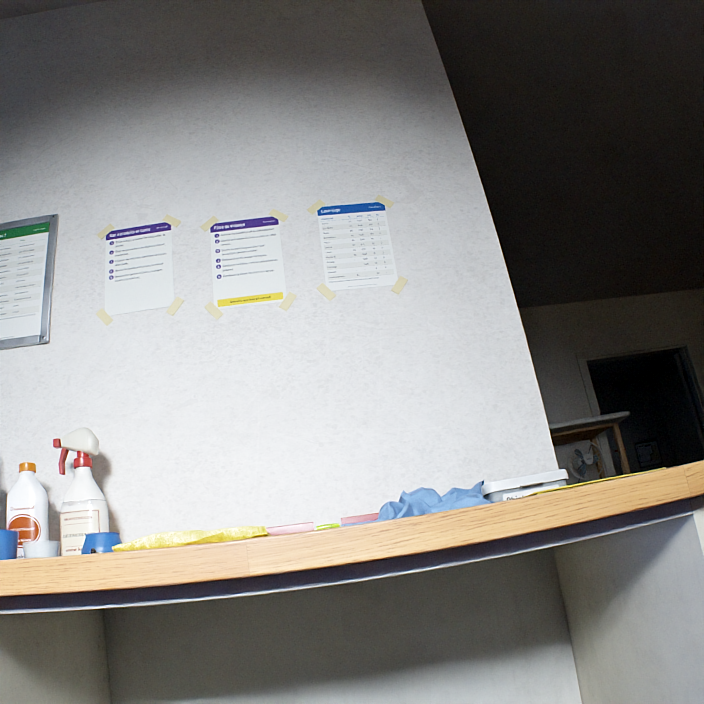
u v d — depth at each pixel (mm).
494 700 931
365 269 1255
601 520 596
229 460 1099
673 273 4102
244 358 1174
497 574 1012
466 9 1819
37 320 1182
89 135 1375
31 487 945
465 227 1306
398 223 1302
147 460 1092
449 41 1946
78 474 963
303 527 991
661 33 1969
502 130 2438
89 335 1180
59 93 1429
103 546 814
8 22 1541
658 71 2161
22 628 673
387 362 1182
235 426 1123
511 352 1199
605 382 6811
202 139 1375
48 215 1272
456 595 997
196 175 1334
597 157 2688
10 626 646
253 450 1108
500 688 938
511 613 987
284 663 945
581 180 2859
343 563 536
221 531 574
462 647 964
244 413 1133
